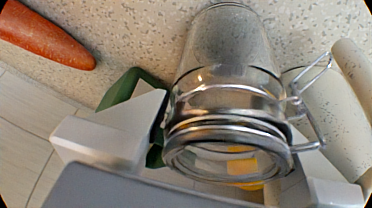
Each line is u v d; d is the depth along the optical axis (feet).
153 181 0.172
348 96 0.363
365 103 0.205
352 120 0.315
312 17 0.349
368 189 0.182
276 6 0.348
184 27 0.422
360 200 0.175
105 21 0.438
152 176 0.854
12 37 0.374
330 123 0.321
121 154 0.170
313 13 0.342
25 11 0.381
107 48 0.507
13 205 0.478
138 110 0.230
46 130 0.660
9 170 0.521
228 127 0.175
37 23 0.395
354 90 0.233
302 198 0.190
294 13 0.351
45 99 0.704
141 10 0.403
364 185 0.193
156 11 0.401
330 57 0.227
